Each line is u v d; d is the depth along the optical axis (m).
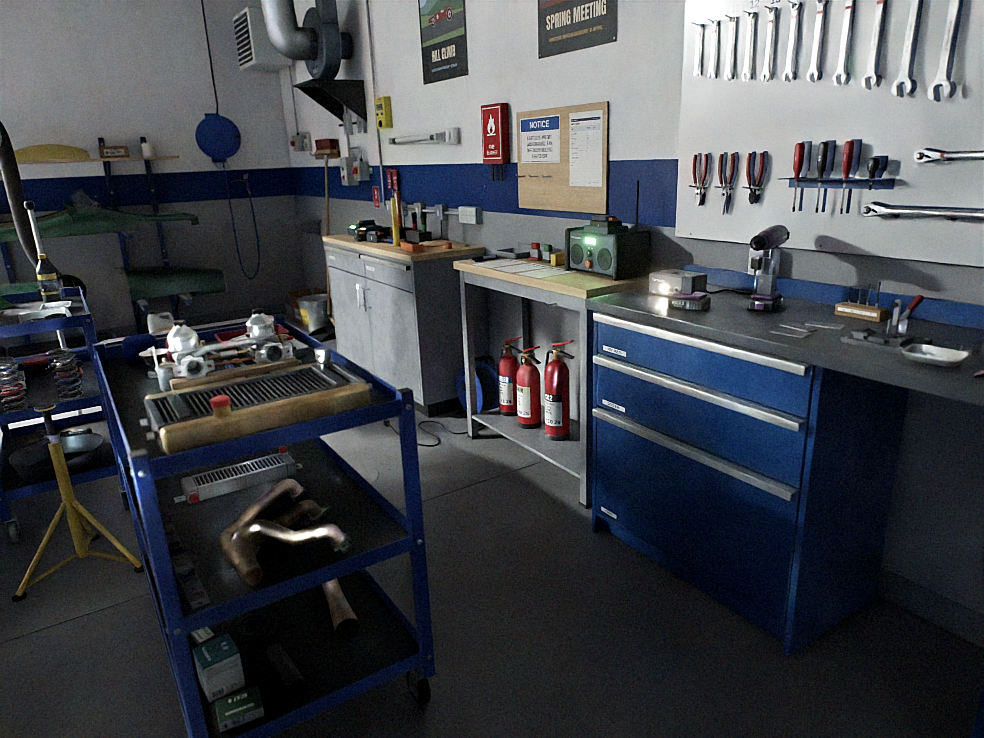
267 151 6.023
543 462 3.125
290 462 1.959
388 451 3.309
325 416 1.466
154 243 5.702
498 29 3.180
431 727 1.699
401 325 3.699
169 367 1.644
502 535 2.541
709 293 2.266
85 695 1.848
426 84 3.833
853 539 1.927
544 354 3.391
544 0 2.869
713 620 2.040
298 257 6.399
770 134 2.088
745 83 2.125
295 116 5.677
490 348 3.824
